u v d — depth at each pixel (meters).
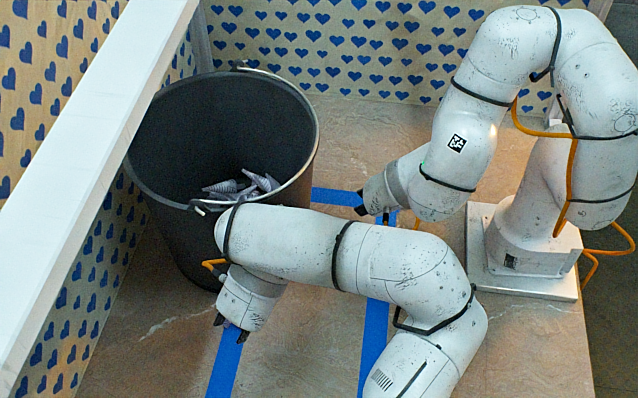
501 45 0.671
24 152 0.715
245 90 1.006
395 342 0.614
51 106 0.761
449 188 0.772
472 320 0.615
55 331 0.838
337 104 1.331
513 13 0.675
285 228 0.642
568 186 0.739
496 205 1.131
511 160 1.228
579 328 0.993
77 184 0.279
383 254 0.598
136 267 1.064
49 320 0.818
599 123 0.649
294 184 0.859
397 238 0.602
